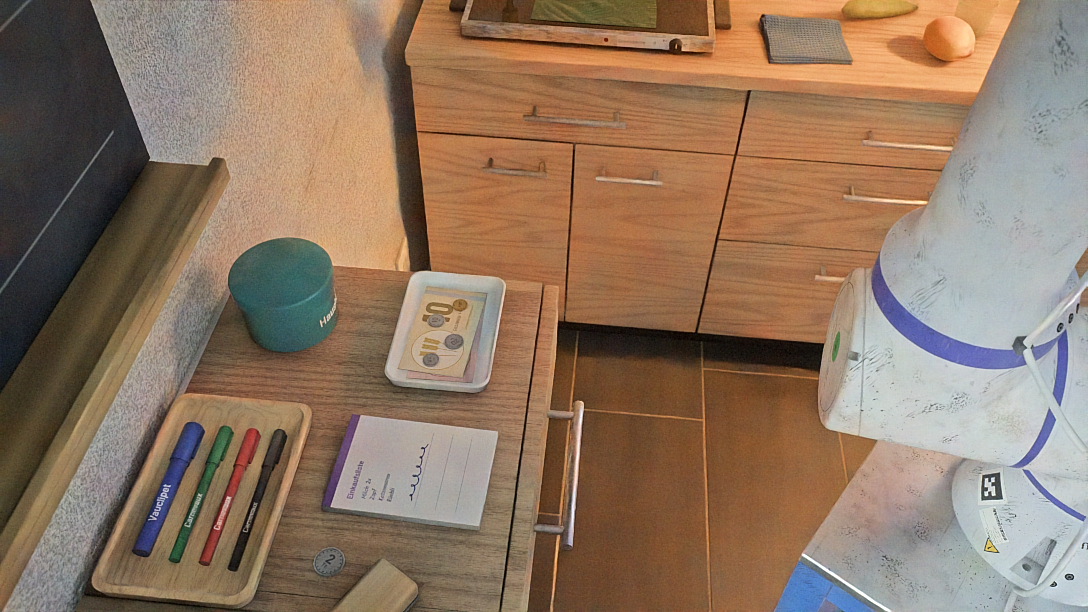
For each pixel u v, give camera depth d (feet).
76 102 2.233
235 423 2.917
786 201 5.855
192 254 3.061
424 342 3.174
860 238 6.027
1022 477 2.864
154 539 2.598
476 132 5.682
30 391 2.052
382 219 5.740
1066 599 2.915
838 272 6.273
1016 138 1.967
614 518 6.146
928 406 2.522
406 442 2.872
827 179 5.694
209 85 3.083
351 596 2.456
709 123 5.469
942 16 5.693
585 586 5.806
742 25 5.562
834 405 2.651
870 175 5.640
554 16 5.349
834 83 5.165
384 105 5.543
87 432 1.989
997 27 5.615
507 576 2.606
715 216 6.005
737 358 7.141
